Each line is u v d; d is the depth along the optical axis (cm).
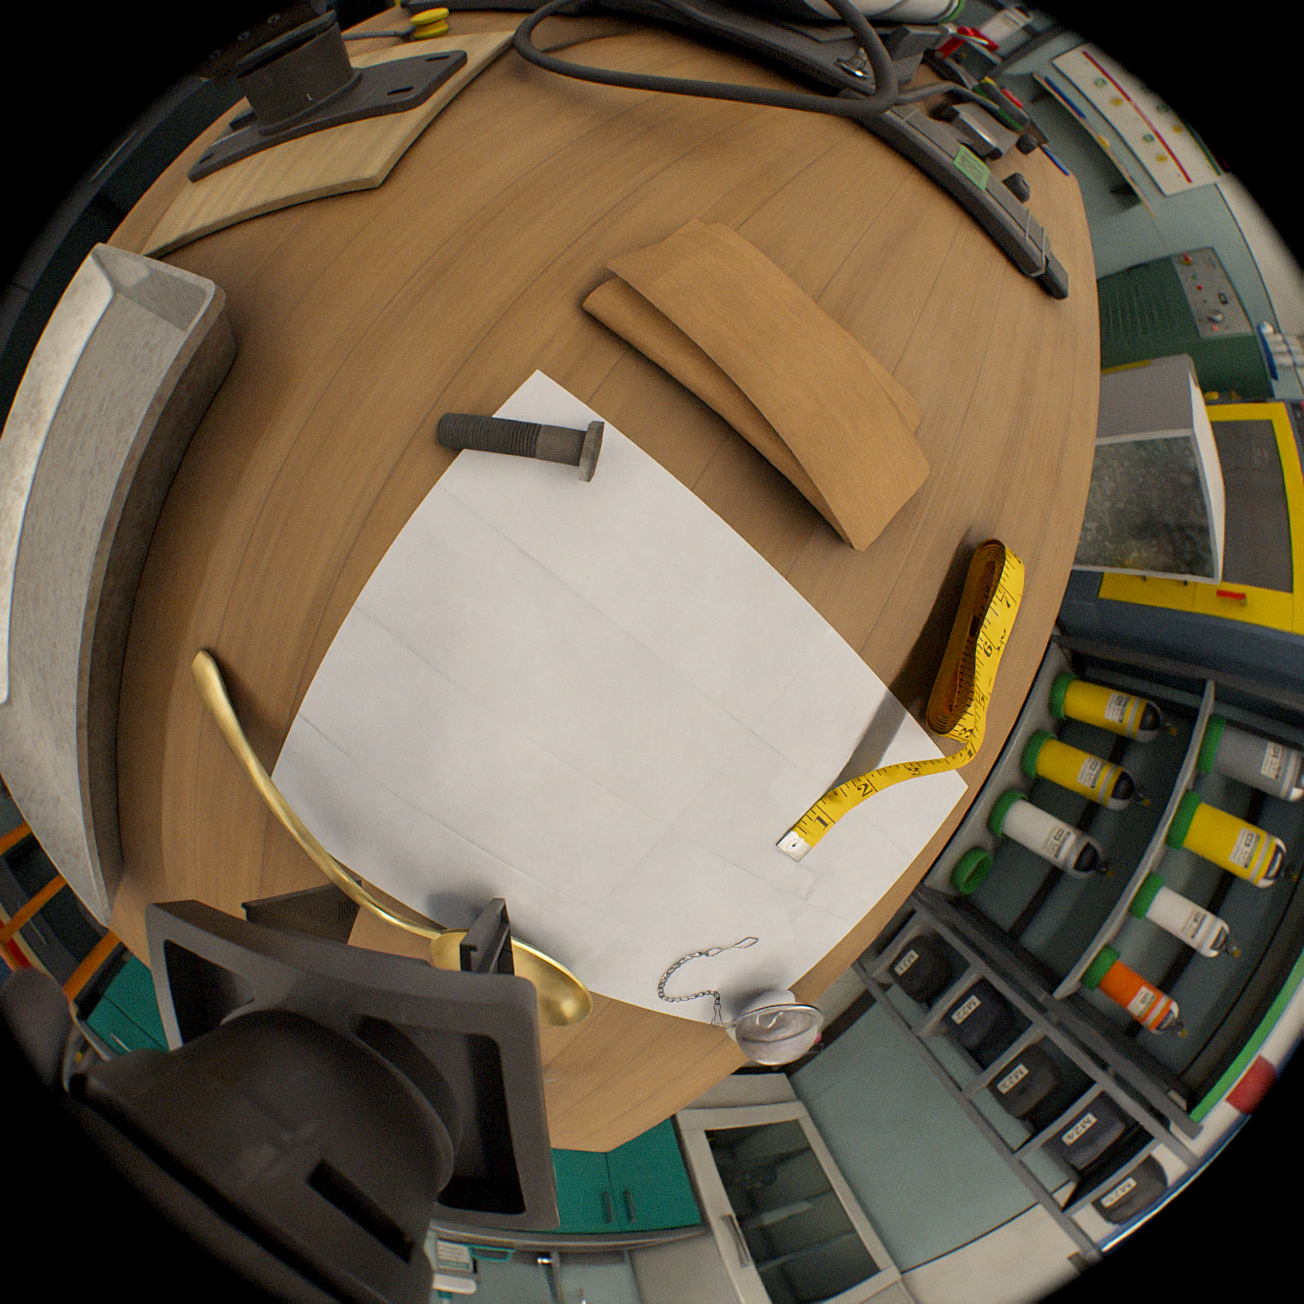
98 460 7.4
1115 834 95.0
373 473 12.4
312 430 11.4
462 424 11.7
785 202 12.8
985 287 15.6
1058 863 99.9
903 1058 115.6
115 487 6.0
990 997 90.9
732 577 15.6
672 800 16.7
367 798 14.3
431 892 15.4
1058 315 17.2
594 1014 18.5
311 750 13.5
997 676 19.7
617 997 18.4
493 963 10.0
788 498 15.5
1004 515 18.0
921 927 134.8
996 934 118.2
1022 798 132.4
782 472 14.5
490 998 6.2
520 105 8.9
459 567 13.7
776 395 12.1
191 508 10.5
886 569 16.9
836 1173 83.4
